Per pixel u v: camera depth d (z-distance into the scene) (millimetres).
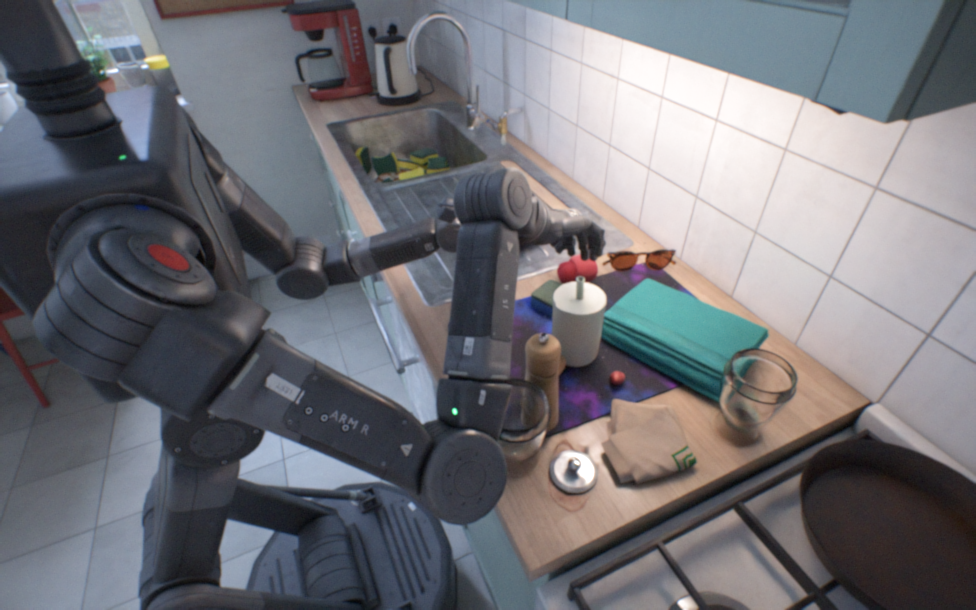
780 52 430
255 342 415
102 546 1564
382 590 1198
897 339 705
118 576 1492
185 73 2009
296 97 2135
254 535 1572
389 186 1397
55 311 355
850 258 732
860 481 665
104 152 442
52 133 468
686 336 816
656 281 1014
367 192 1368
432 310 979
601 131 1200
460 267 545
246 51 2050
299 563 1215
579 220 656
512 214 538
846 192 709
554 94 1345
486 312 519
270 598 910
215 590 827
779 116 768
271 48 2079
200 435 630
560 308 764
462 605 1395
